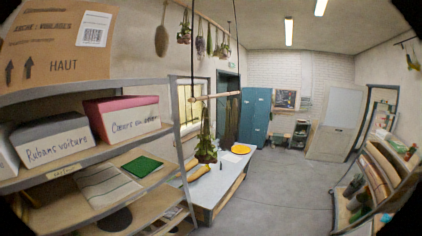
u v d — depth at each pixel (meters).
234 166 1.335
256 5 0.924
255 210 1.238
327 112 1.988
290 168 2.135
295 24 1.212
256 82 3.168
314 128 2.632
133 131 0.412
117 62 0.707
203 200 0.838
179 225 0.939
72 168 0.210
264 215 1.113
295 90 2.724
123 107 0.369
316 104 2.557
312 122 2.658
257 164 2.426
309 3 0.622
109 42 0.296
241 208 1.312
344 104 1.749
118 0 0.486
